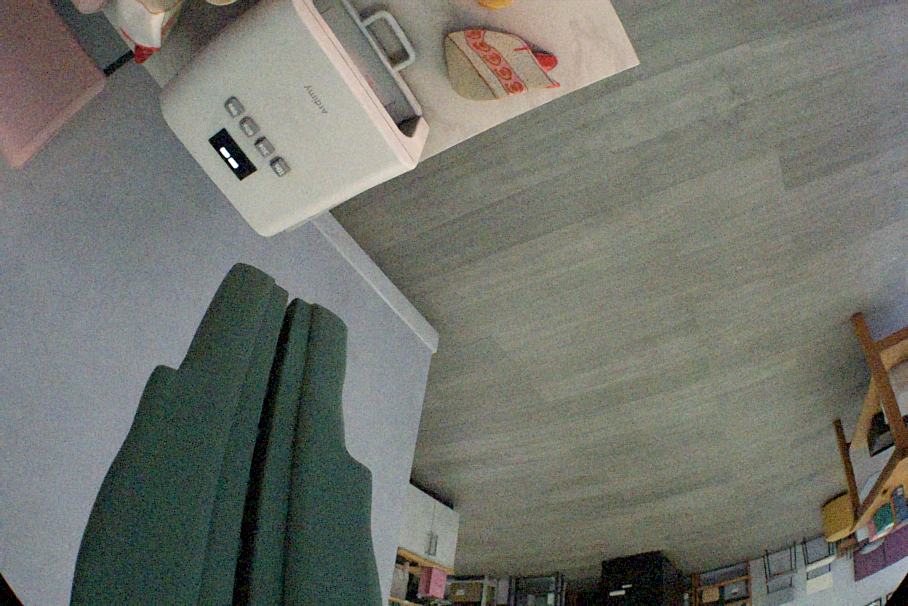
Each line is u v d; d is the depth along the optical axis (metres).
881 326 1.651
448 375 2.156
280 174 0.460
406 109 0.512
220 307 0.066
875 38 0.863
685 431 2.337
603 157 1.354
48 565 0.484
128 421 0.789
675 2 1.000
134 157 0.977
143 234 0.961
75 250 0.784
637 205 1.449
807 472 2.750
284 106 0.413
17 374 0.588
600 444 2.476
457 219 1.572
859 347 1.766
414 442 1.608
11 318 0.606
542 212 1.515
